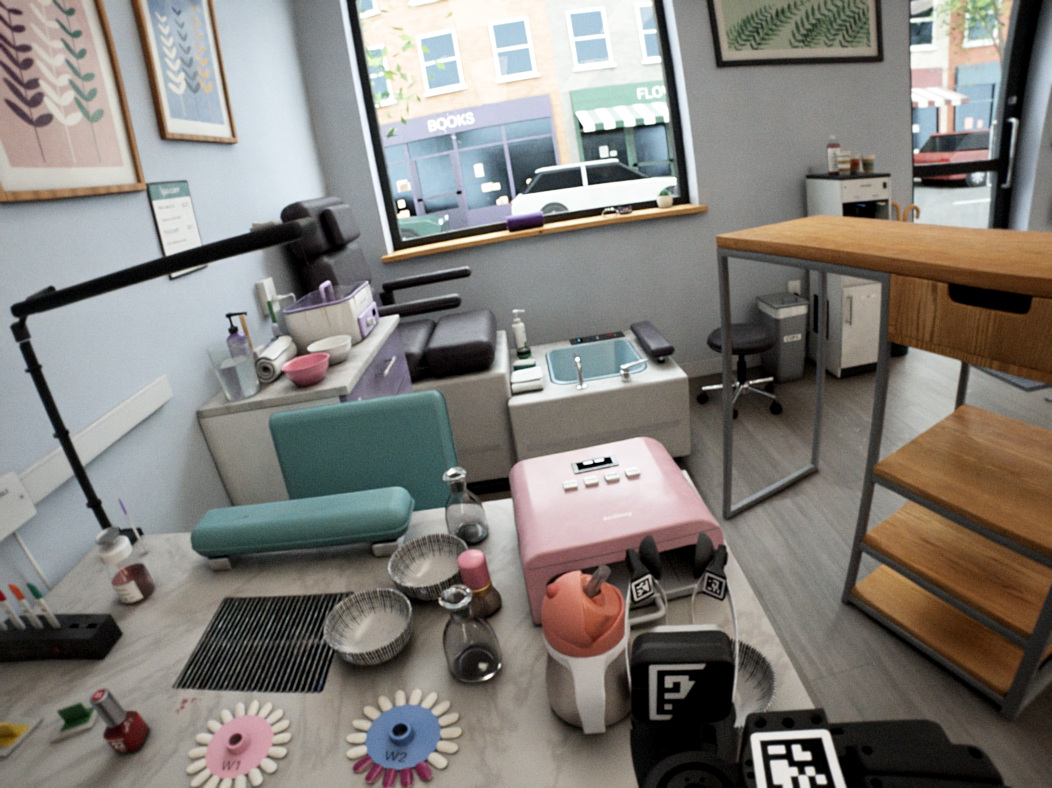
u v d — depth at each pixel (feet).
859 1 7.494
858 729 0.551
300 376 4.282
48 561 2.488
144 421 3.620
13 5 2.625
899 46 7.762
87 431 2.928
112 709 1.428
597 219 8.843
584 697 1.295
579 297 9.395
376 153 8.943
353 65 8.127
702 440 7.717
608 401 6.855
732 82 8.113
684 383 6.782
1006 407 6.579
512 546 2.376
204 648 1.954
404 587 2.027
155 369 3.849
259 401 4.281
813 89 8.099
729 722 0.881
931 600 3.843
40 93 2.755
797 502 5.919
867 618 4.110
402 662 1.813
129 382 3.509
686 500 1.898
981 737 2.944
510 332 9.601
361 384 4.734
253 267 5.800
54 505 2.614
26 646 1.871
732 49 7.881
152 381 3.753
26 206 2.651
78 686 1.753
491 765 1.374
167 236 4.147
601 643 1.324
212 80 4.995
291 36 7.470
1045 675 3.141
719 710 0.787
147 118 3.917
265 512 2.494
